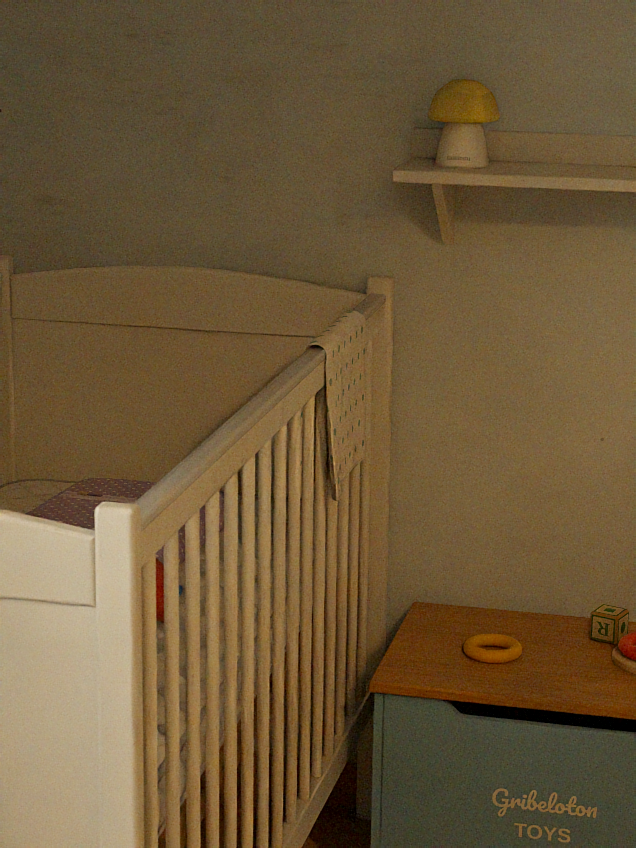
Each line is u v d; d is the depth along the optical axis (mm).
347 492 2801
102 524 1803
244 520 2276
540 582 3056
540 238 2922
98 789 1883
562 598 3054
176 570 1987
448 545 3077
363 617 3003
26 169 3086
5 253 3130
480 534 3060
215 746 2192
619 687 2752
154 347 3069
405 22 2889
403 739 2783
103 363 3096
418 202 2952
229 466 2143
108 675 1840
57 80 3037
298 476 2491
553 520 3026
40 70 3040
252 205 3014
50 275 3074
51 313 3089
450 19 2873
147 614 1919
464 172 2767
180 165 3025
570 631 2965
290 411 2404
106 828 1882
